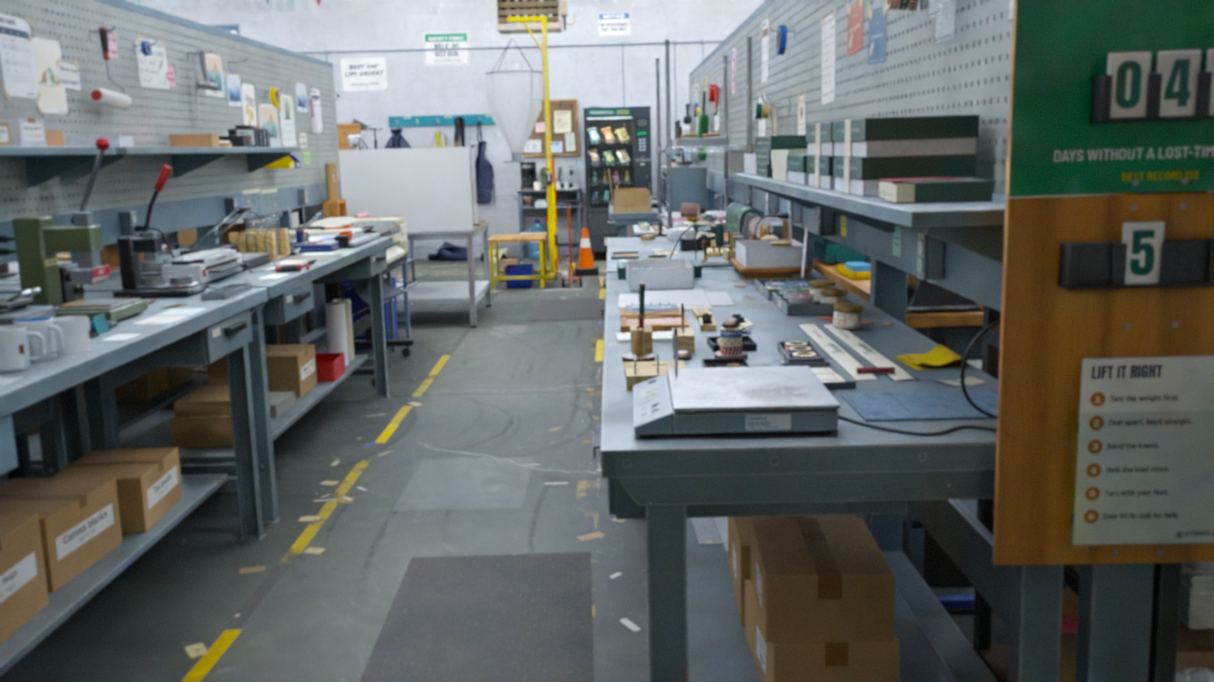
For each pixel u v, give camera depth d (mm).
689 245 4742
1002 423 1609
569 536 3861
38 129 3386
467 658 2944
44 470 4118
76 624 3253
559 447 5014
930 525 2461
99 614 3319
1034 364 1594
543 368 6833
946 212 1617
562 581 3447
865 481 1681
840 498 1686
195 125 5210
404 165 8231
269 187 6299
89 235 3105
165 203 4835
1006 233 1564
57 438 4104
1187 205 1553
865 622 2144
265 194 6220
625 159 13203
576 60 13627
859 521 2426
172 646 3085
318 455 4993
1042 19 1511
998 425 1616
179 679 2890
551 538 3846
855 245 3257
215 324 3371
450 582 3464
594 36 13575
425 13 13548
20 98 3686
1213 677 2200
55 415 3807
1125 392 1567
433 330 8405
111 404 4285
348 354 5897
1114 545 1639
